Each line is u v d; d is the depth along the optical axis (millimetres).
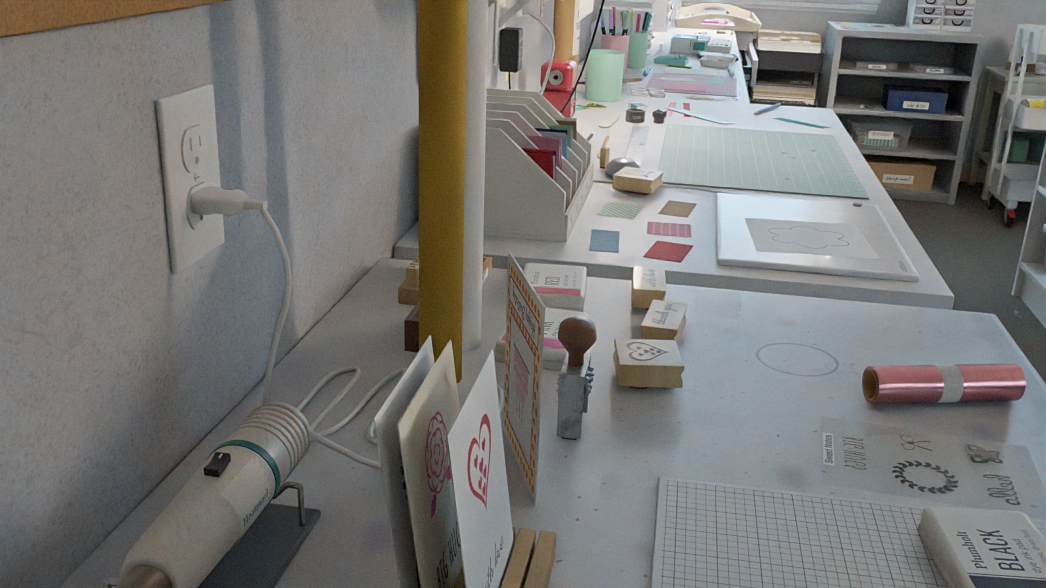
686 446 736
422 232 774
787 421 779
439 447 530
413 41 1163
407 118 1168
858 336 947
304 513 611
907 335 954
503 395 795
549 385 824
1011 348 933
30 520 534
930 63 4573
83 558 587
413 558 522
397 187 1154
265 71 772
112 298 591
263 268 803
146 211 620
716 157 1636
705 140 1760
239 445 582
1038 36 3842
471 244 850
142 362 632
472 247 852
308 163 877
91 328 573
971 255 3718
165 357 660
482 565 513
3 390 502
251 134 758
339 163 955
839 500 667
